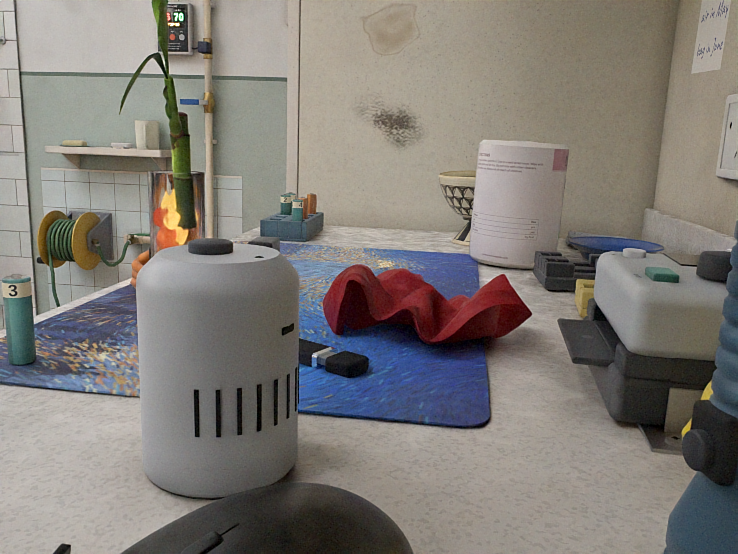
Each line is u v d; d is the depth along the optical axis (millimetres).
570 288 610
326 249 789
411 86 969
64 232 2316
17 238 2541
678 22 890
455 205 865
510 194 697
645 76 919
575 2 914
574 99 939
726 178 691
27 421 303
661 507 249
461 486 259
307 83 990
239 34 2273
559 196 710
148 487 251
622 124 936
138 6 2306
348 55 973
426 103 970
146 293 234
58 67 2393
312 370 377
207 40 2249
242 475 243
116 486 250
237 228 2412
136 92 2368
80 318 464
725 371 172
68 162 2461
